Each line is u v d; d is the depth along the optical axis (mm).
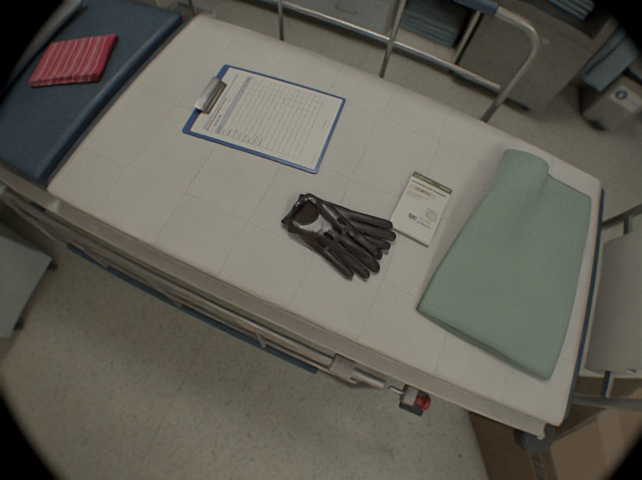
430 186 695
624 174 1835
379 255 628
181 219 631
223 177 668
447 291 616
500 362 598
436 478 1234
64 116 685
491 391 578
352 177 695
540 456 879
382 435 1275
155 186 649
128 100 710
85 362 1250
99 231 704
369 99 767
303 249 635
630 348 557
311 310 597
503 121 1850
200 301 695
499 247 639
